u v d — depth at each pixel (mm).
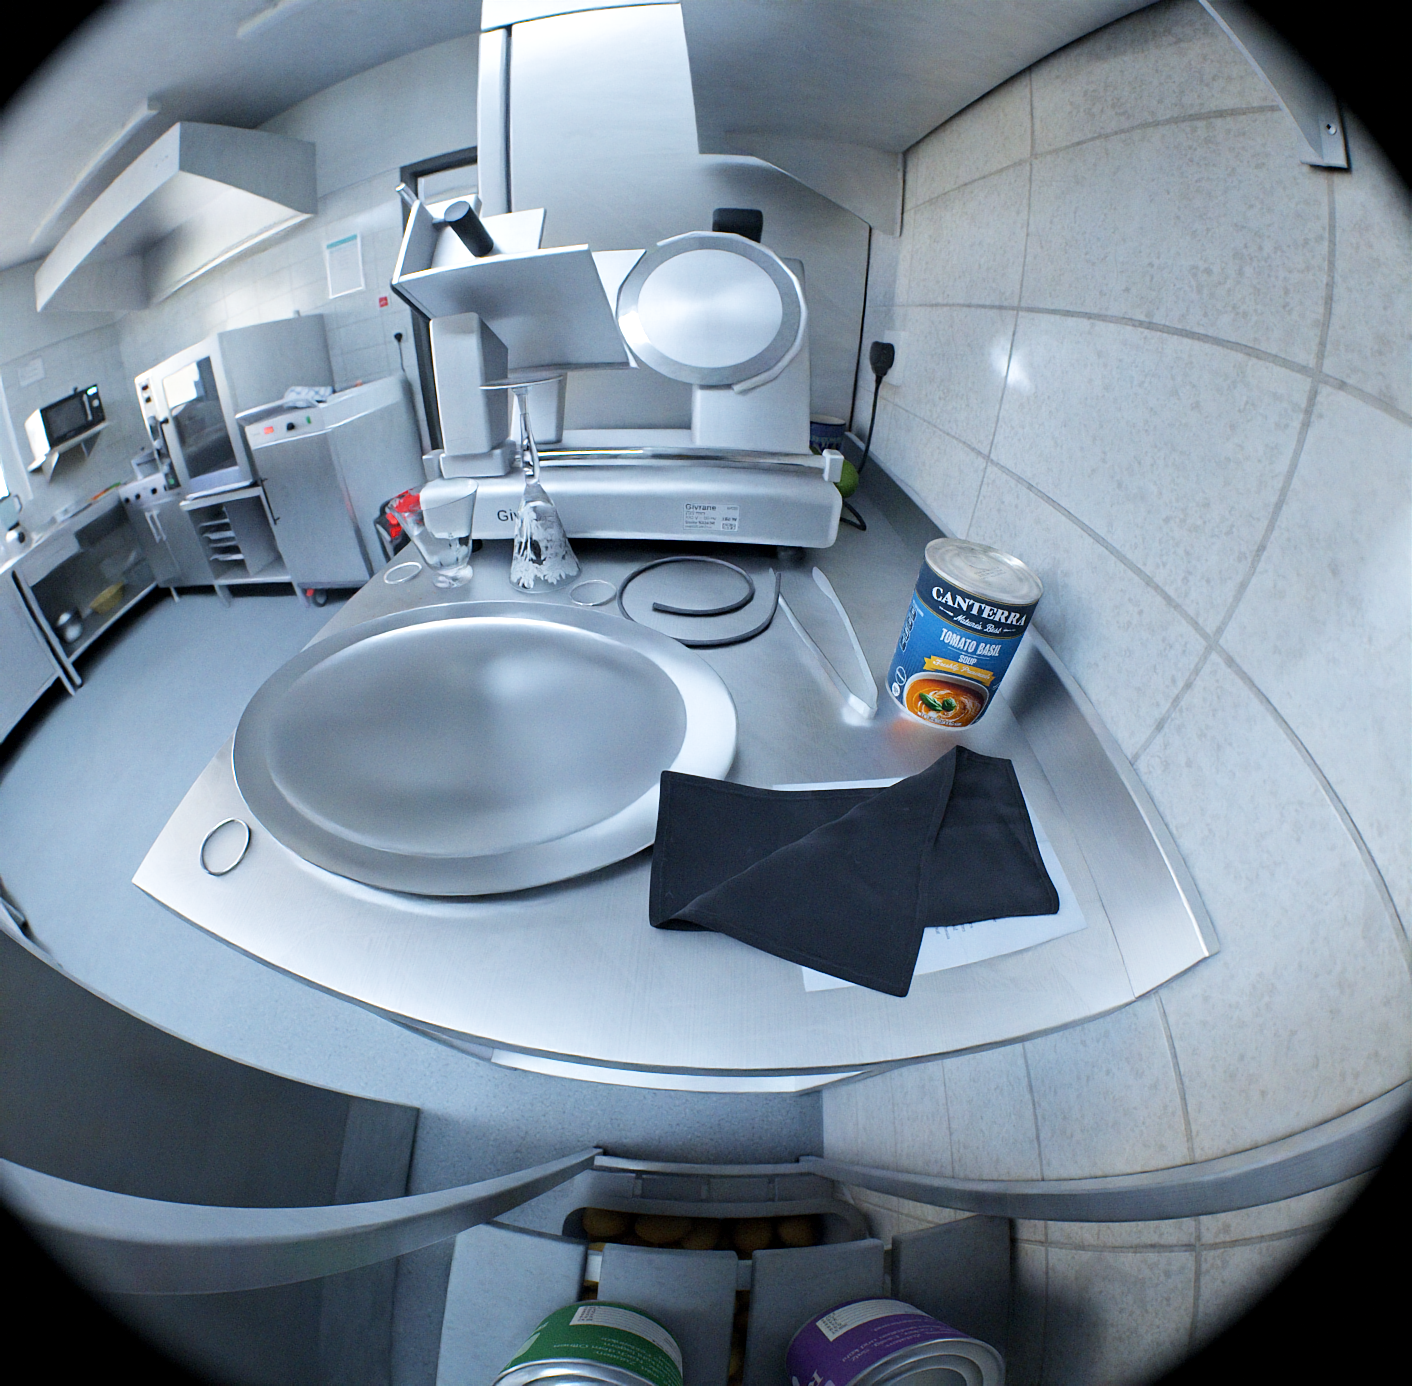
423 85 1083
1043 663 299
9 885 617
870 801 265
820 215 608
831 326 733
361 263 1656
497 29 371
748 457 491
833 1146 543
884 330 634
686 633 417
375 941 202
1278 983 77
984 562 301
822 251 649
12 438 990
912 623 319
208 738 1412
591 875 244
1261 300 83
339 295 1748
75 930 664
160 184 610
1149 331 171
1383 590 56
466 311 422
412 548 565
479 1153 607
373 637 394
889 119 332
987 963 193
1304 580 100
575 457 502
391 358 1997
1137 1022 156
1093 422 245
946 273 413
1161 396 177
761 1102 723
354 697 342
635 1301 143
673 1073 185
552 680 362
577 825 262
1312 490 88
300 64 681
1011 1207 149
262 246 1493
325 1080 655
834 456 477
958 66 184
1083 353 238
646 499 488
